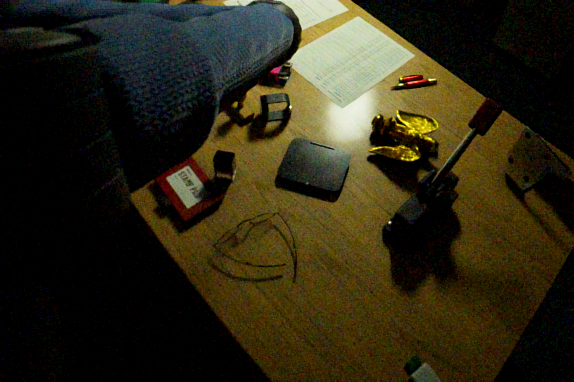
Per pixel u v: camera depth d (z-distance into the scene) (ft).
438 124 3.606
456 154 2.830
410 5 9.815
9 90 0.640
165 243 2.442
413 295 2.536
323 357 2.184
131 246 4.879
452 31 9.419
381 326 2.366
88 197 0.729
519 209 3.142
